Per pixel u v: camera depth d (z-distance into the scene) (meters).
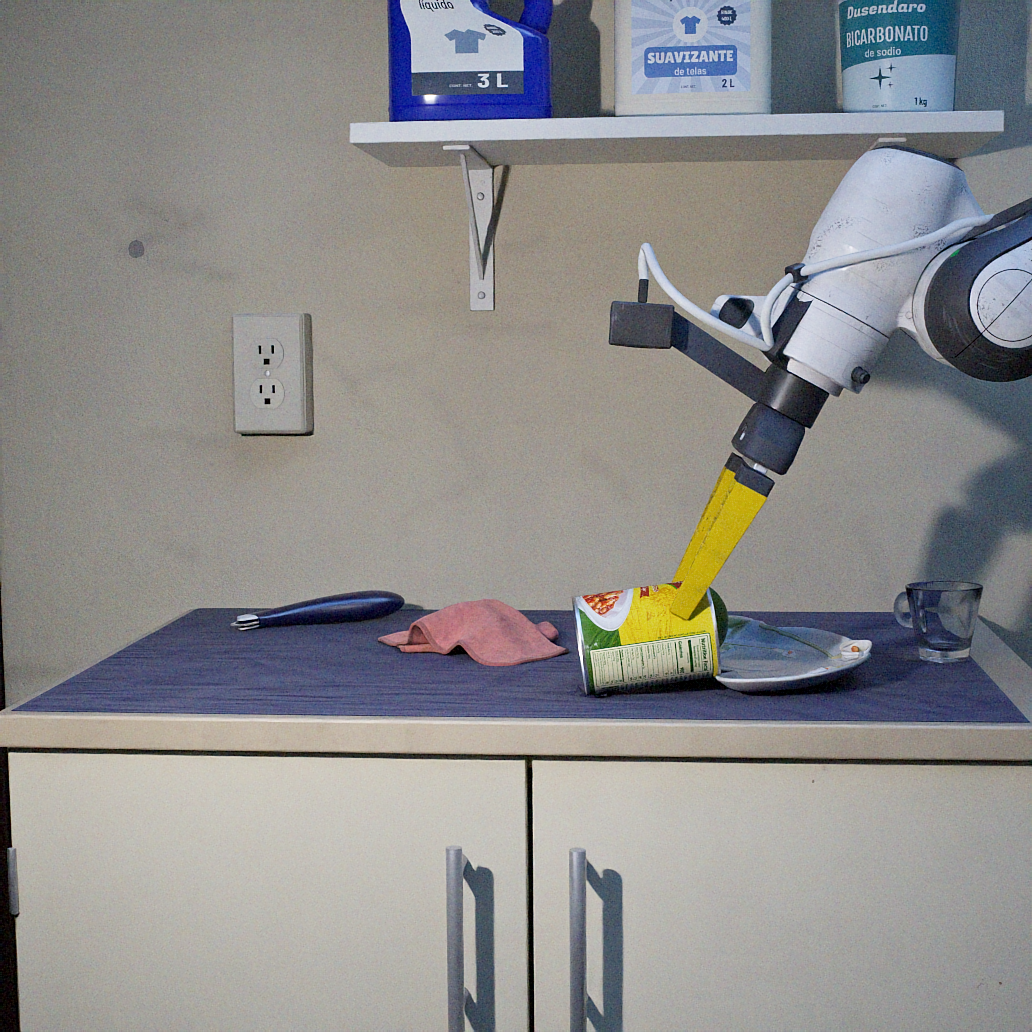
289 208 1.792
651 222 1.760
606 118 1.537
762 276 1.755
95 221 1.812
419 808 1.299
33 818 1.329
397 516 1.813
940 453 1.755
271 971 1.323
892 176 1.278
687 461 1.779
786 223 1.747
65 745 1.308
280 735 1.292
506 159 1.709
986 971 1.272
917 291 1.296
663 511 1.787
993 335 1.199
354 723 1.286
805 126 1.521
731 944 1.287
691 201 1.754
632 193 1.759
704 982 1.292
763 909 1.283
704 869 1.284
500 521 1.804
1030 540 1.755
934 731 1.246
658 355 1.772
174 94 1.792
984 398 1.746
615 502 1.791
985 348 1.204
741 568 1.785
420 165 1.758
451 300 1.787
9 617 1.863
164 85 1.792
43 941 1.338
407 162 1.728
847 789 1.268
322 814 1.307
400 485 1.810
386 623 1.723
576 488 1.793
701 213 1.754
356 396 1.805
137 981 1.334
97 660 1.536
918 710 1.293
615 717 1.280
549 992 1.304
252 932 1.321
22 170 1.814
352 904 1.312
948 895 1.269
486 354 1.789
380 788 1.301
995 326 1.197
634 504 1.789
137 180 1.804
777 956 1.285
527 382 1.788
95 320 1.822
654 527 1.789
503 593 1.811
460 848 1.258
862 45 1.580
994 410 1.746
